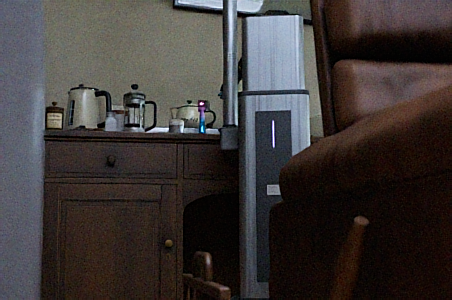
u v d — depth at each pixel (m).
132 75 3.221
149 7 3.279
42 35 0.580
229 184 2.744
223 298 0.994
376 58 1.446
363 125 0.913
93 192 2.644
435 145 0.670
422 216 0.720
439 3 1.415
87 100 2.850
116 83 3.202
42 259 2.577
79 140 2.655
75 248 2.607
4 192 0.537
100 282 2.606
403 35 1.390
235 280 3.146
